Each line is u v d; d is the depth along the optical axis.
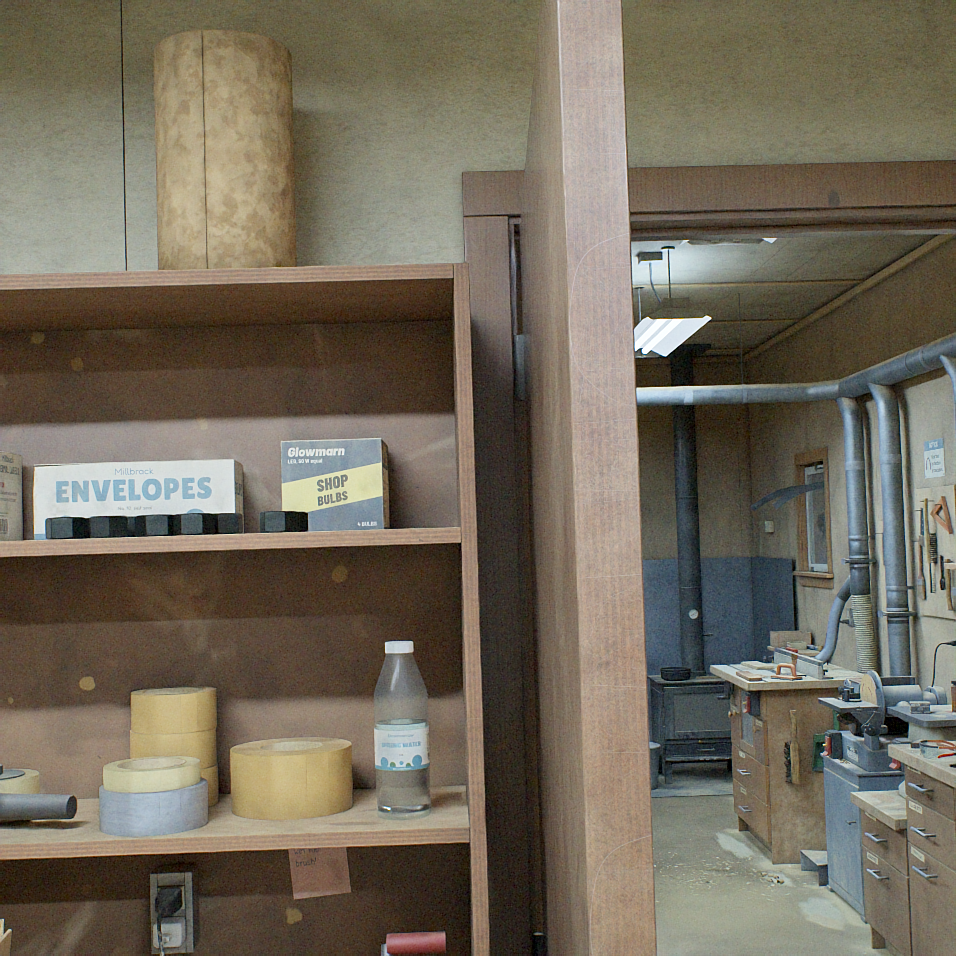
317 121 1.867
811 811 6.633
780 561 8.815
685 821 7.675
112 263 1.851
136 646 1.800
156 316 1.727
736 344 9.200
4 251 1.848
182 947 1.733
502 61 1.878
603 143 0.862
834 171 1.869
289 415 1.819
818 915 5.715
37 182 1.853
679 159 1.878
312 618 1.807
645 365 9.730
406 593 1.812
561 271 0.909
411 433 1.822
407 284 1.565
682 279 6.794
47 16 1.864
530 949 1.809
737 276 6.759
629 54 1.883
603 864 0.841
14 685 1.793
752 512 9.700
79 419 1.812
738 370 9.746
